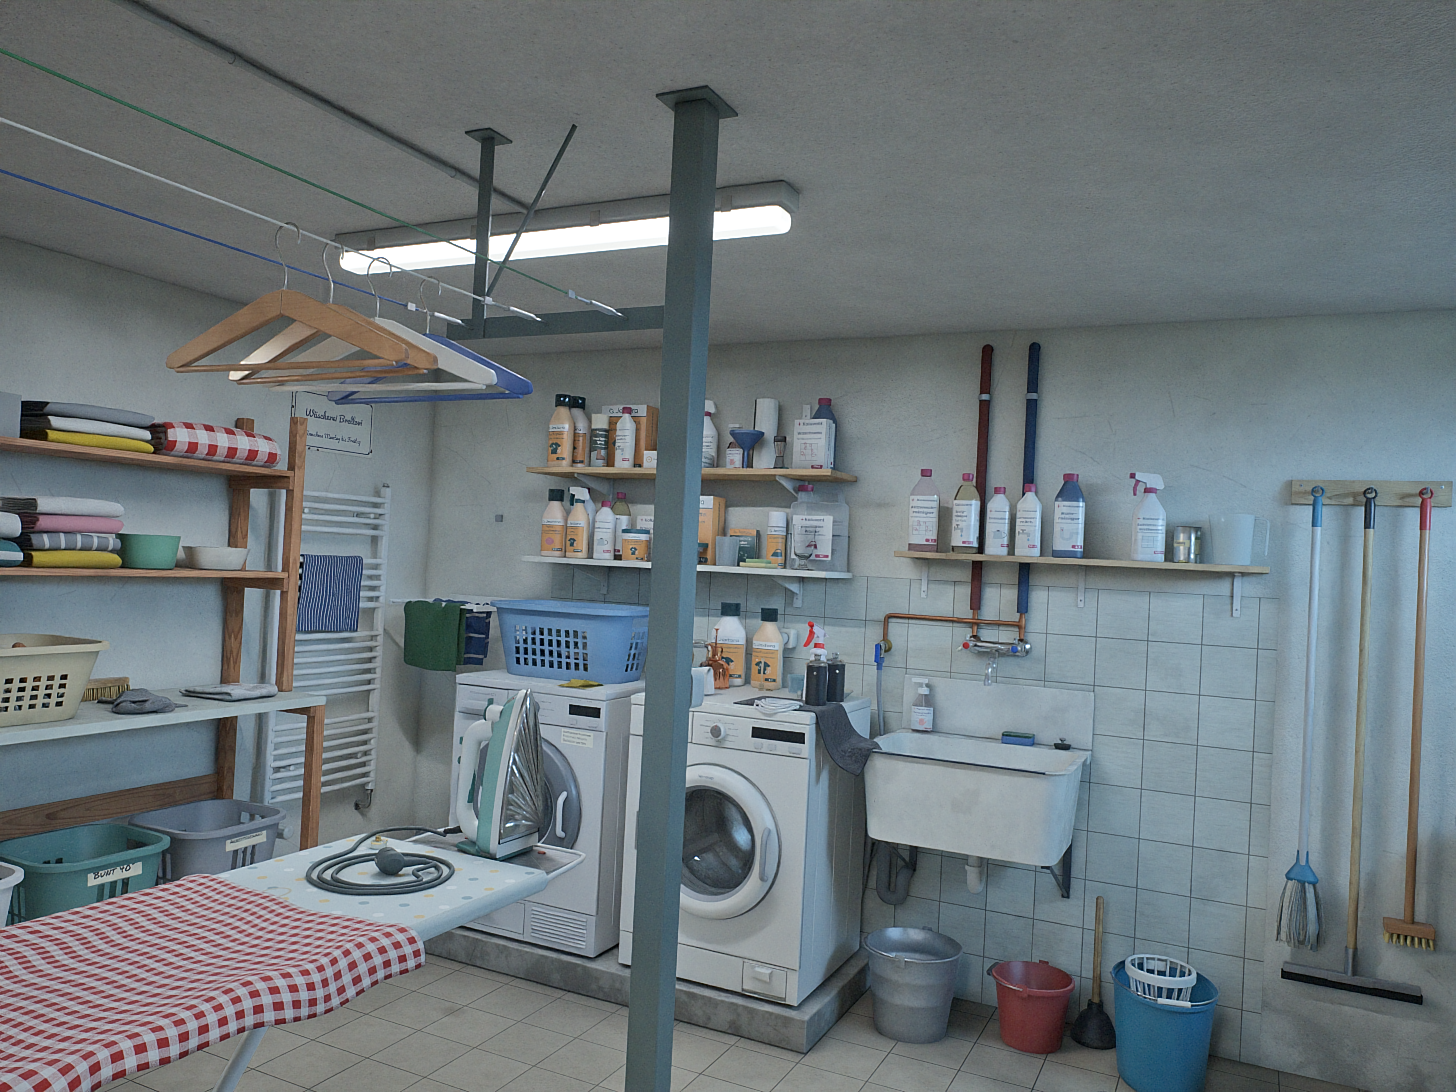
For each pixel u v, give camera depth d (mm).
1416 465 2975
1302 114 1787
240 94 1921
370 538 4224
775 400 3740
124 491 3296
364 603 4102
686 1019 3188
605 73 1766
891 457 3642
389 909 1468
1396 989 2909
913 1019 3118
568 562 3879
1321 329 3089
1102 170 2077
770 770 3130
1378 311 3011
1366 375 3036
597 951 3385
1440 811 2922
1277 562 3118
